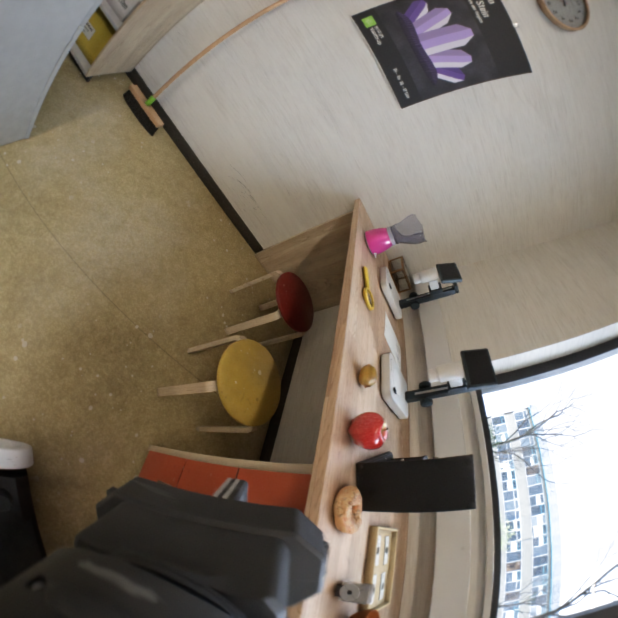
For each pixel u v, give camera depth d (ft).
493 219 4.084
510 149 3.208
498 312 3.716
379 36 2.488
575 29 1.296
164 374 3.003
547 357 3.037
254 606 0.168
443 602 1.394
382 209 4.400
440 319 4.039
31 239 1.774
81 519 1.467
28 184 1.702
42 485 1.291
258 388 2.866
